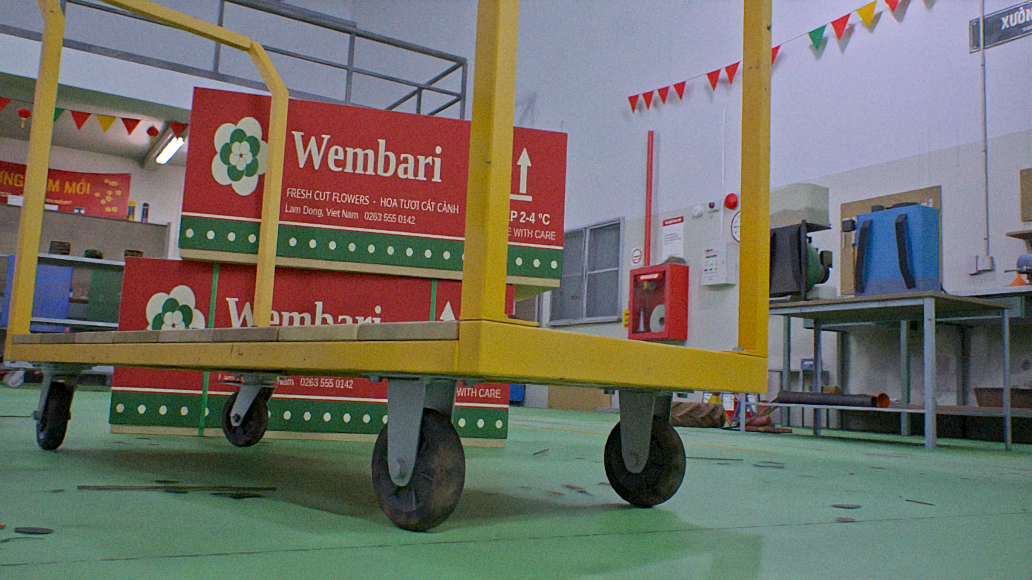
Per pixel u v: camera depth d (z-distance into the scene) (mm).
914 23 6444
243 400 1884
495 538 867
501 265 795
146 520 873
